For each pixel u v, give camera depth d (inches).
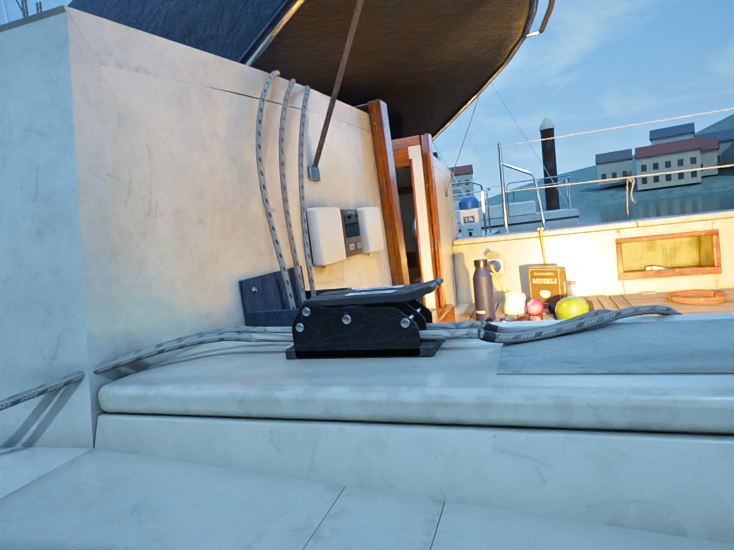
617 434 12.04
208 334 21.21
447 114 93.85
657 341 15.32
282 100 34.50
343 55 35.72
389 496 13.60
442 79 90.07
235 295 27.43
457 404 13.30
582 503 11.98
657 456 11.58
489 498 12.78
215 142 26.76
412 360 16.70
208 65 26.69
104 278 19.26
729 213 81.70
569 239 90.86
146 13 40.73
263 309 29.66
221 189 26.95
